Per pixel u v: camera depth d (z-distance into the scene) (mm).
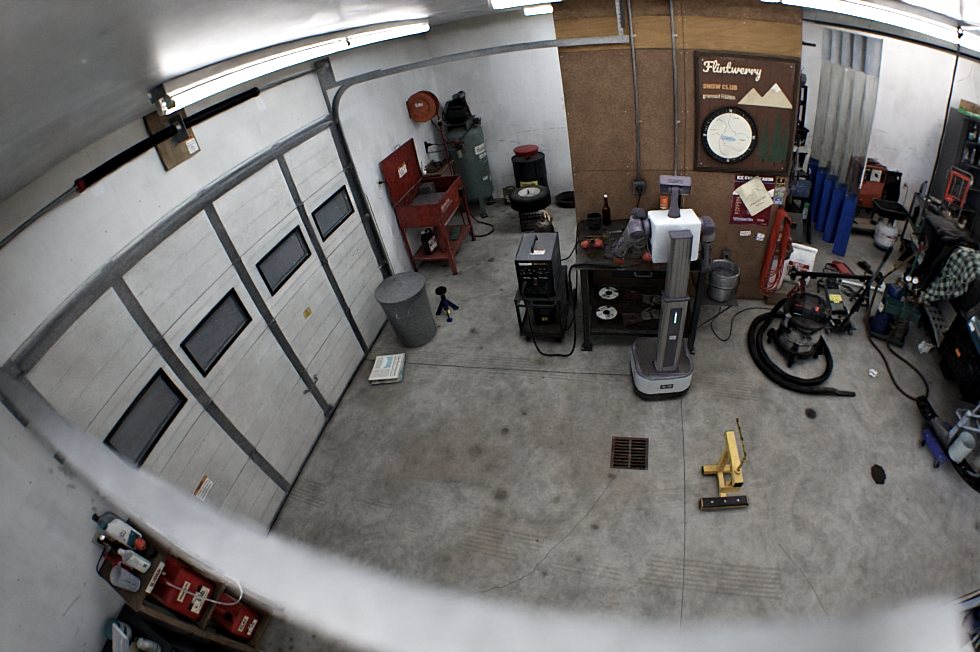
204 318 2159
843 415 2433
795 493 2140
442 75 5090
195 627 1471
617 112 2834
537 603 2041
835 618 87
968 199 3504
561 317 3385
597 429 2892
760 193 2892
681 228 2218
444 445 3021
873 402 2419
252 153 2466
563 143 5402
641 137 2914
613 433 2839
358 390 3611
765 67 2243
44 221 1169
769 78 2285
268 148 2548
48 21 181
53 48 239
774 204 2921
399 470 2908
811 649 83
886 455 2077
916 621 72
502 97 5147
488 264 4809
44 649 846
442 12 2476
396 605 126
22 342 1097
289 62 1495
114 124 1216
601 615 1916
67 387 1300
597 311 3463
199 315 2126
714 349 3226
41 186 1122
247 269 2491
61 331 1273
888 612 79
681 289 2370
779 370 2840
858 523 1830
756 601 1730
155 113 1651
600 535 2293
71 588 1130
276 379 2787
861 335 2929
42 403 267
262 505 2567
